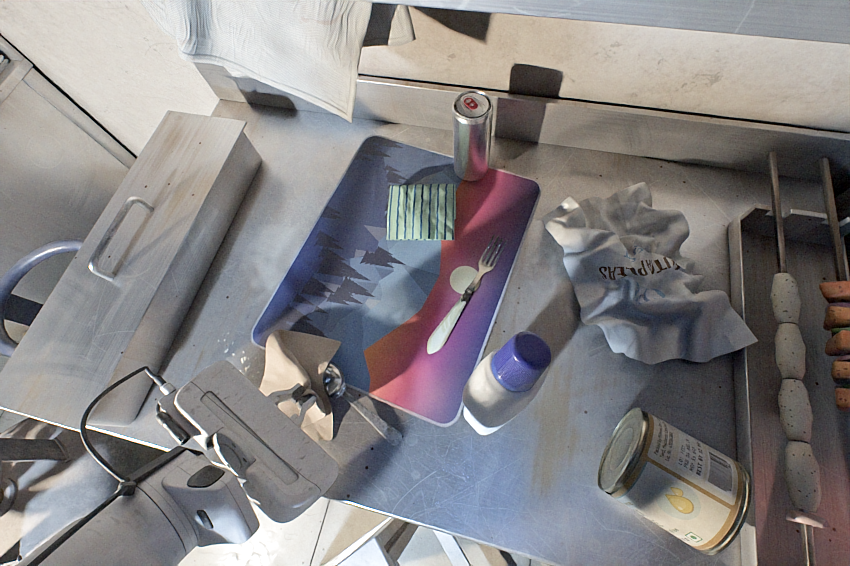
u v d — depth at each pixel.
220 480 0.361
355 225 0.672
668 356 0.526
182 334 0.621
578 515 0.492
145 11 0.681
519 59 0.599
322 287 0.632
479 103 0.569
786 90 0.547
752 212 0.575
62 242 0.808
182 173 0.636
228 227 0.687
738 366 0.533
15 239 0.912
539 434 0.530
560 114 0.649
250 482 0.428
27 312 0.830
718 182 0.661
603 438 0.523
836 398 0.470
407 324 0.599
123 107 0.955
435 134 0.741
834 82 0.523
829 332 0.552
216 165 0.638
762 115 0.588
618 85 0.599
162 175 0.637
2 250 0.892
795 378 0.477
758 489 0.486
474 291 0.612
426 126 0.746
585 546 0.479
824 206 0.631
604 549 0.477
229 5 0.424
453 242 0.647
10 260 0.910
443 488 0.513
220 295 0.642
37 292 0.976
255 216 0.697
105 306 0.553
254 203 0.708
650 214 0.608
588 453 0.518
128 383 0.549
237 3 0.418
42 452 0.751
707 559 0.466
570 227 0.584
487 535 0.490
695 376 0.545
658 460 0.420
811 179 0.649
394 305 0.612
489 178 0.691
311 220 0.686
